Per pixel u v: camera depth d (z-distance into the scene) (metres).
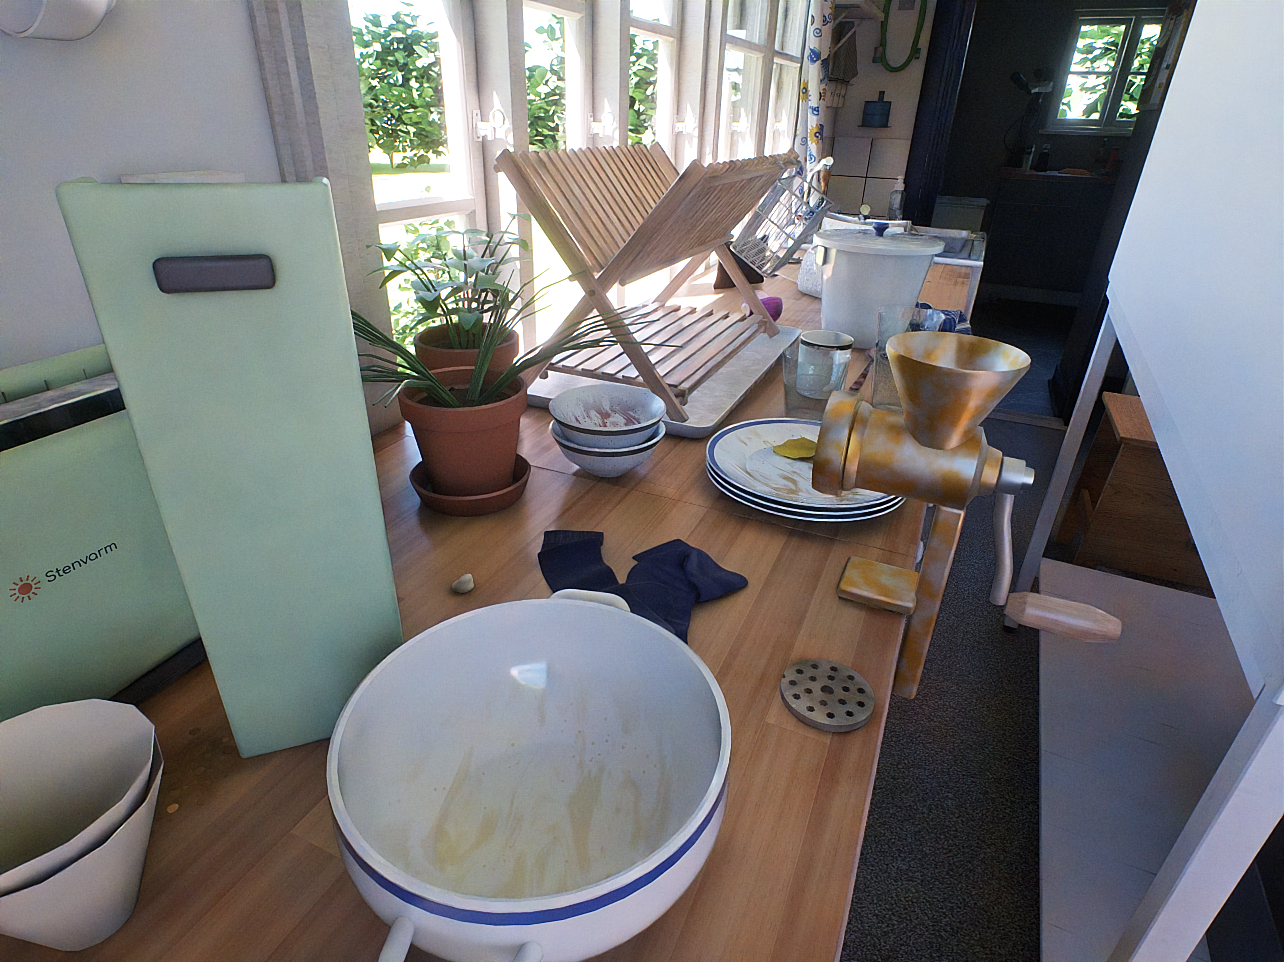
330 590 0.392
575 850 0.370
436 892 0.267
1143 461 1.792
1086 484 2.162
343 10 0.684
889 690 0.490
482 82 1.010
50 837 0.337
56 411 0.425
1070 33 5.026
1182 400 0.755
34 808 0.333
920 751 1.502
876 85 2.908
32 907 0.281
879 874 1.255
